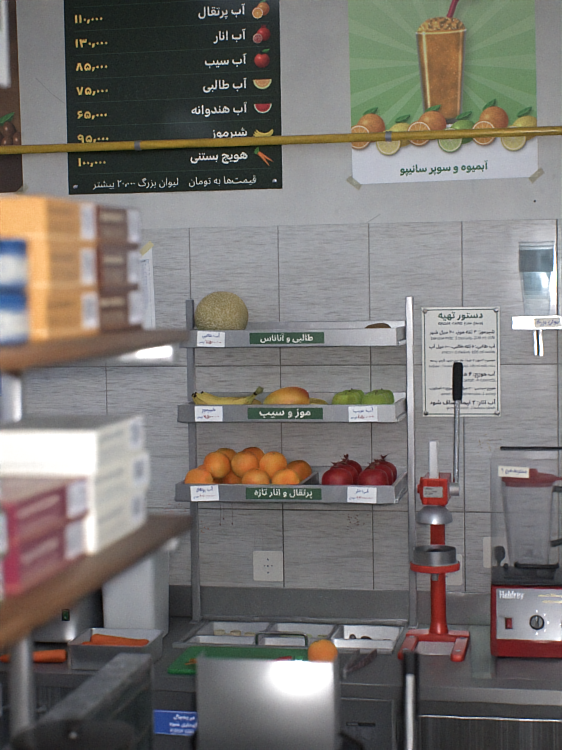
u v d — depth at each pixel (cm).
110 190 426.0
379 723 355.4
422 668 367.7
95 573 156.1
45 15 427.0
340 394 394.1
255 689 227.3
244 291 420.3
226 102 417.9
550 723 350.0
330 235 414.6
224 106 418.1
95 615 400.0
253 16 414.9
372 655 375.6
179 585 428.5
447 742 355.0
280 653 380.0
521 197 404.5
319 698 225.5
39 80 428.6
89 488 167.3
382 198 411.7
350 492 387.8
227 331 399.7
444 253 408.9
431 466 384.5
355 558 419.0
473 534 412.1
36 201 156.9
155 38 420.7
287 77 414.7
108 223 177.5
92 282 171.9
